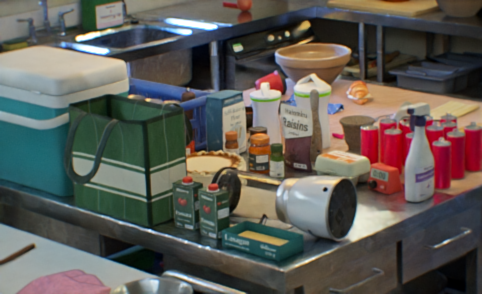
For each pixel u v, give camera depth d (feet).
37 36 20.482
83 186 12.194
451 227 12.401
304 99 13.723
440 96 15.865
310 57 16.952
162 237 11.536
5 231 12.230
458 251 12.560
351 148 13.577
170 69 20.204
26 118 12.357
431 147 12.878
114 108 12.416
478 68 21.384
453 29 20.243
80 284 10.842
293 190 11.204
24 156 12.873
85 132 12.023
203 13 21.706
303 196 11.098
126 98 12.335
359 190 12.513
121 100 12.367
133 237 11.811
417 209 11.931
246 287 11.414
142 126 11.463
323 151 13.793
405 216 11.760
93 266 11.295
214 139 13.623
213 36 20.347
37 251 11.692
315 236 11.224
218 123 13.543
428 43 23.054
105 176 11.969
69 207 12.362
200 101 13.849
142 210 11.727
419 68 21.488
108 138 11.848
